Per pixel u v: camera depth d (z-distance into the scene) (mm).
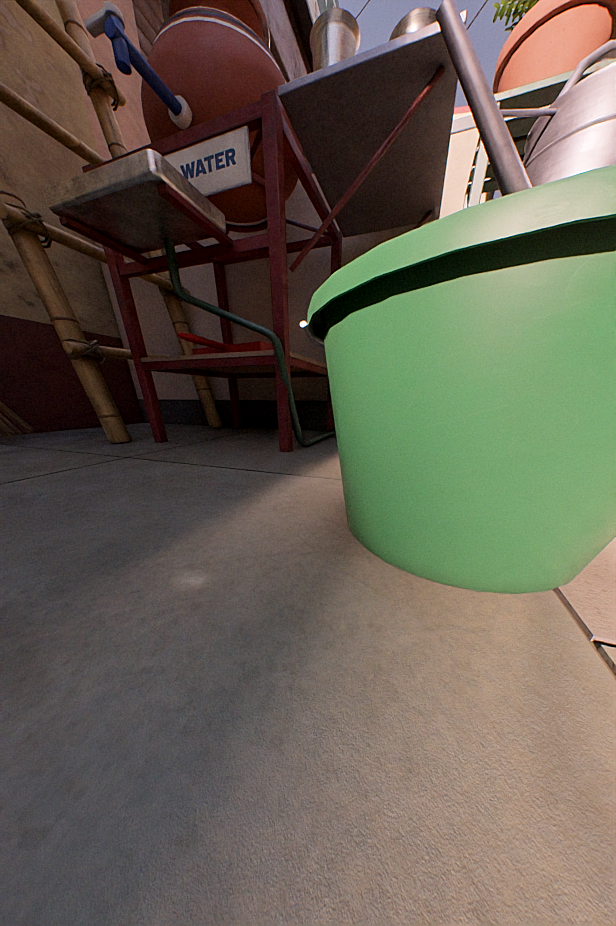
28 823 80
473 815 82
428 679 121
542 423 110
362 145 448
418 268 104
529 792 87
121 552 218
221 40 414
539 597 171
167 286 840
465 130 585
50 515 285
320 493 352
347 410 174
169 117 467
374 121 409
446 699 113
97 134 937
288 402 564
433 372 118
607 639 142
